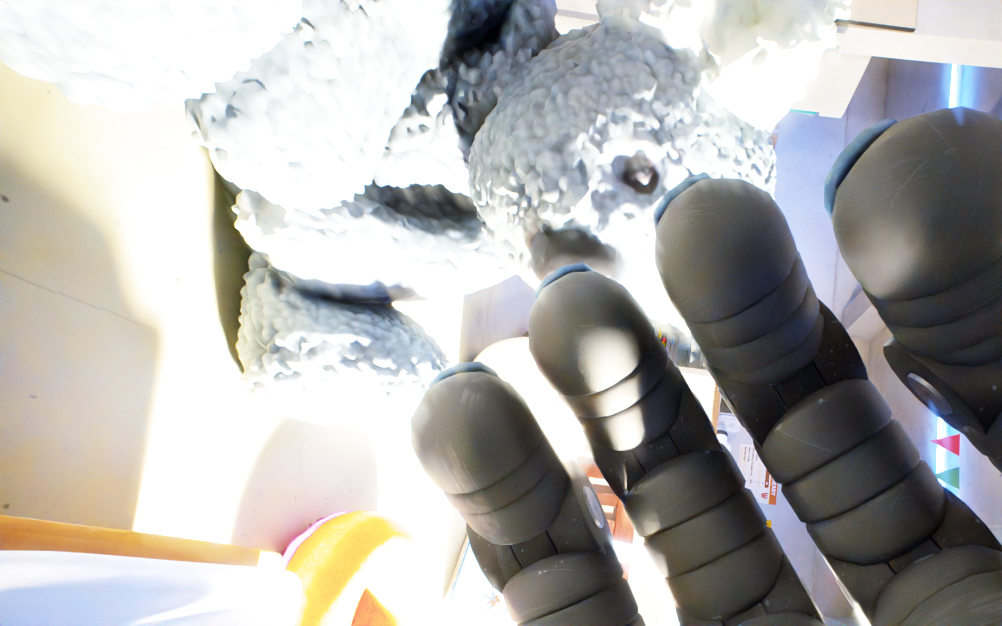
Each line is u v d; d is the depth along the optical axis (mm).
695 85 155
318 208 168
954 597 66
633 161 157
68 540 109
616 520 2255
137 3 105
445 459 76
